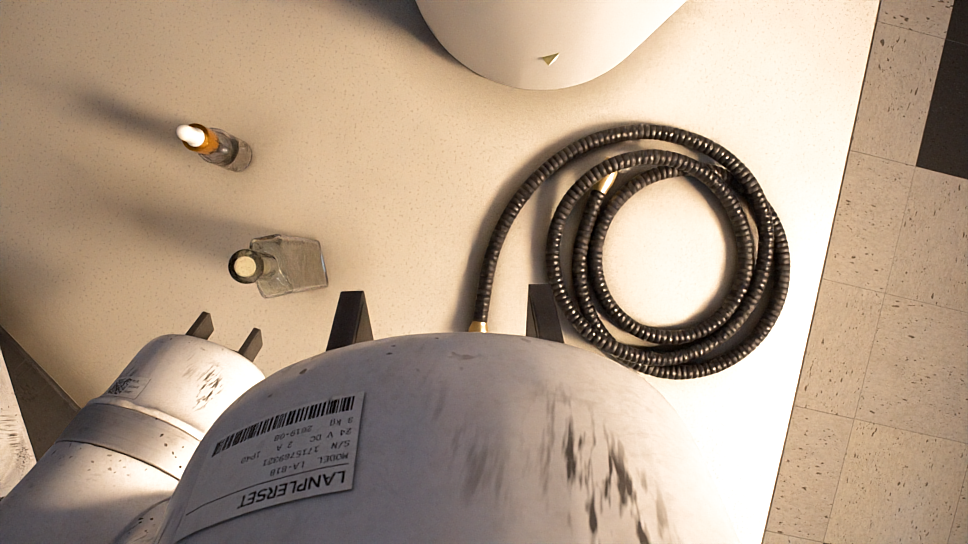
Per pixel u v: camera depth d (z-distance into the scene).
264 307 0.460
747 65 0.466
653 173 0.454
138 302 0.457
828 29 0.467
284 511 0.051
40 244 0.453
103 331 0.457
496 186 0.463
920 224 1.232
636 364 0.459
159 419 0.257
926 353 1.242
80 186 0.453
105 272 0.456
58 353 0.457
